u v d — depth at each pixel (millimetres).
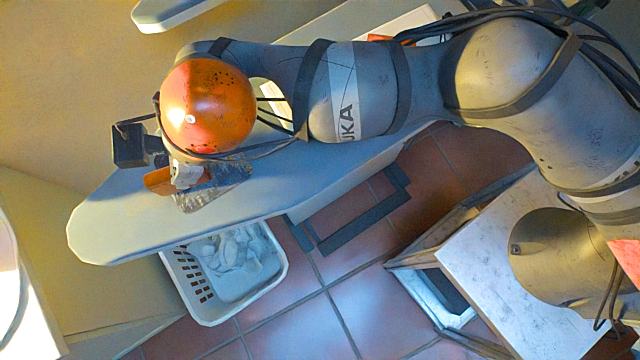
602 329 813
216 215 779
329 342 1538
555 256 733
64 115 935
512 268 846
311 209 1452
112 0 754
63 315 820
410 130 835
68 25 744
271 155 816
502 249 863
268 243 1585
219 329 1554
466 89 417
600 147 419
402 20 911
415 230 1667
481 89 398
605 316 759
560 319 820
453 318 1422
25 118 874
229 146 486
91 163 1162
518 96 378
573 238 693
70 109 930
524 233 830
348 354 1524
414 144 1783
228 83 443
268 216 816
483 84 394
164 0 722
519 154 1766
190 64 450
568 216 754
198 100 421
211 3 757
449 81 444
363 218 1586
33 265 826
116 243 764
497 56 381
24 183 977
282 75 471
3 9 652
